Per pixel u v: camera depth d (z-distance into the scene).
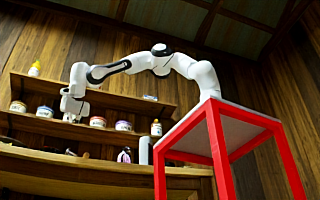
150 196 1.627
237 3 3.292
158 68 1.543
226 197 0.771
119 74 2.360
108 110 2.068
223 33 3.401
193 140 1.233
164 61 1.529
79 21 2.498
